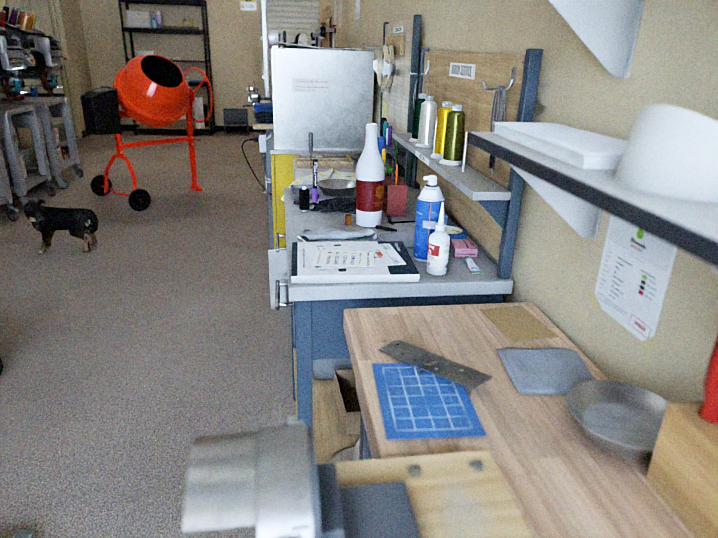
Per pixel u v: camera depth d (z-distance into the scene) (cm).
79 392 228.2
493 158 117.8
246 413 218.4
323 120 290.9
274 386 236.3
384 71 217.3
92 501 174.3
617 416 74.4
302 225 154.7
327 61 280.0
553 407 77.9
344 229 146.7
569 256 101.1
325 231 143.5
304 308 117.5
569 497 62.1
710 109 67.1
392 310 105.6
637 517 59.7
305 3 872.4
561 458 68.1
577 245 98.3
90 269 352.0
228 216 470.4
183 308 303.7
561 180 64.2
